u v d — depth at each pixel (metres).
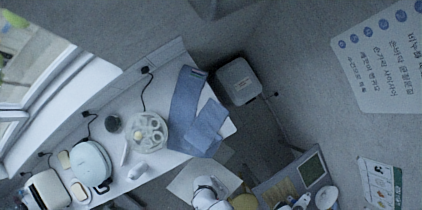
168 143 0.729
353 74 0.481
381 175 0.477
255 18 0.819
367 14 0.298
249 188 1.471
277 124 1.618
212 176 0.899
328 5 0.418
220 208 0.548
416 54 0.197
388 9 0.221
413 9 0.150
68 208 0.736
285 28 0.733
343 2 0.354
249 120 1.618
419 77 0.211
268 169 1.610
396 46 0.253
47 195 0.578
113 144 0.745
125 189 0.741
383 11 0.240
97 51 0.378
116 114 0.747
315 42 0.599
